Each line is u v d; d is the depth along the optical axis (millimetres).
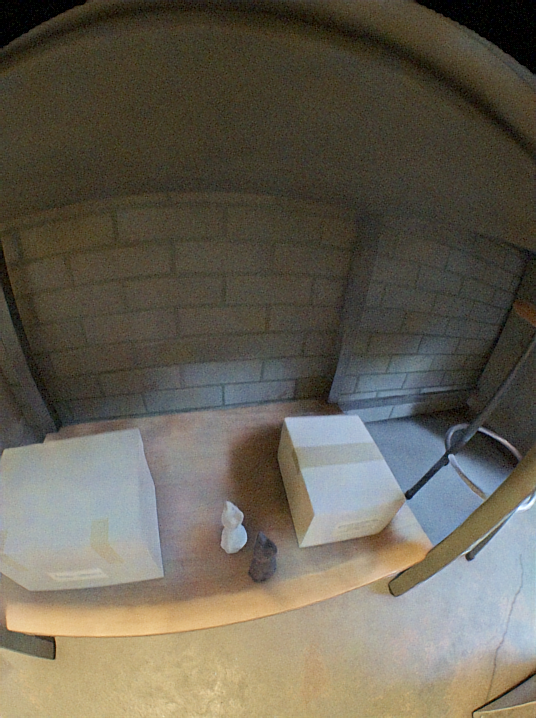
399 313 728
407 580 473
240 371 738
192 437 654
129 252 483
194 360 683
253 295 609
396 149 85
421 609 489
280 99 58
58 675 331
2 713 202
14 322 440
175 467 579
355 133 79
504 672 308
